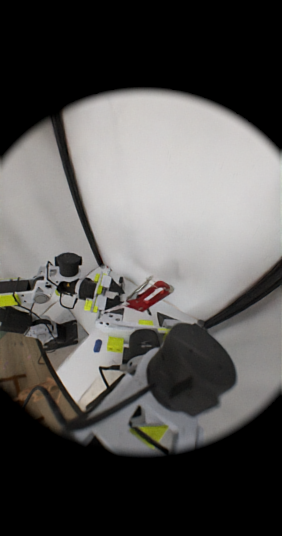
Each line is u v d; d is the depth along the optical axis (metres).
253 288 0.193
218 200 0.160
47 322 0.290
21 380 0.580
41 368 0.758
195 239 0.251
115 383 0.268
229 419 0.074
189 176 0.160
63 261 0.210
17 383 0.480
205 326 0.403
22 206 0.234
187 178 0.165
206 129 0.086
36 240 0.338
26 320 0.225
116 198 0.309
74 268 0.239
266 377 0.077
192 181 0.165
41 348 0.337
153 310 0.511
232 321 0.273
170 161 0.155
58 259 0.208
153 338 0.146
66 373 0.284
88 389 0.248
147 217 0.296
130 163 0.199
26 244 0.308
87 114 0.124
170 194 0.206
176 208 0.222
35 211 0.283
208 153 0.114
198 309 0.413
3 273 0.249
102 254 0.678
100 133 0.163
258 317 0.164
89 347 0.376
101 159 0.224
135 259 0.467
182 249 0.296
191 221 0.227
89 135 0.173
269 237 0.129
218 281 0.270
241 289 0.236
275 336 0.104
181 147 0.126
